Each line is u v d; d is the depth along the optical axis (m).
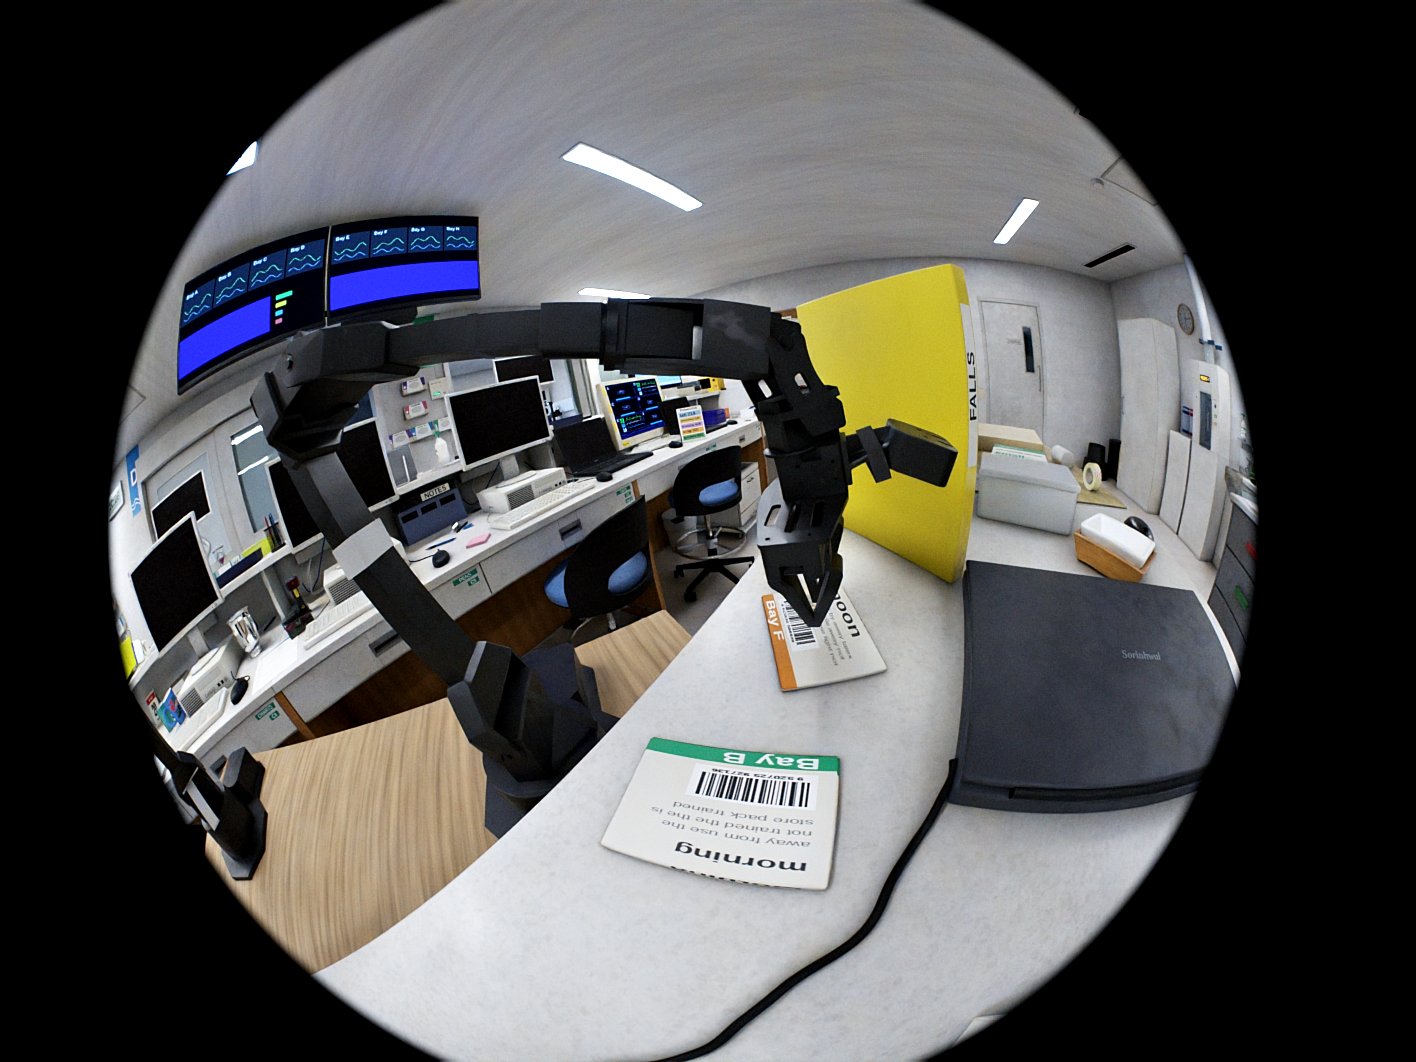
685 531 2.497
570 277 2.989
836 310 0.351
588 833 0.159
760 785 0.174
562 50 0.323
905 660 0.239
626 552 1.076
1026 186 0.692
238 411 1.015
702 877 0.128
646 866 0.138
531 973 0.066
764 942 0.086
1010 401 2.935
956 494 0.276
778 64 0.482
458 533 1.227
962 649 0.226
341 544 0.162
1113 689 0.093
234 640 0.455
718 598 1.966
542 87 0.512
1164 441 0.879
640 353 0.182
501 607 1.605
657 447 2.063
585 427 1.860
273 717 0.372
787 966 0.070
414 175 0.716
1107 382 1.814
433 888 0.162
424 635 0.199
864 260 3.235
